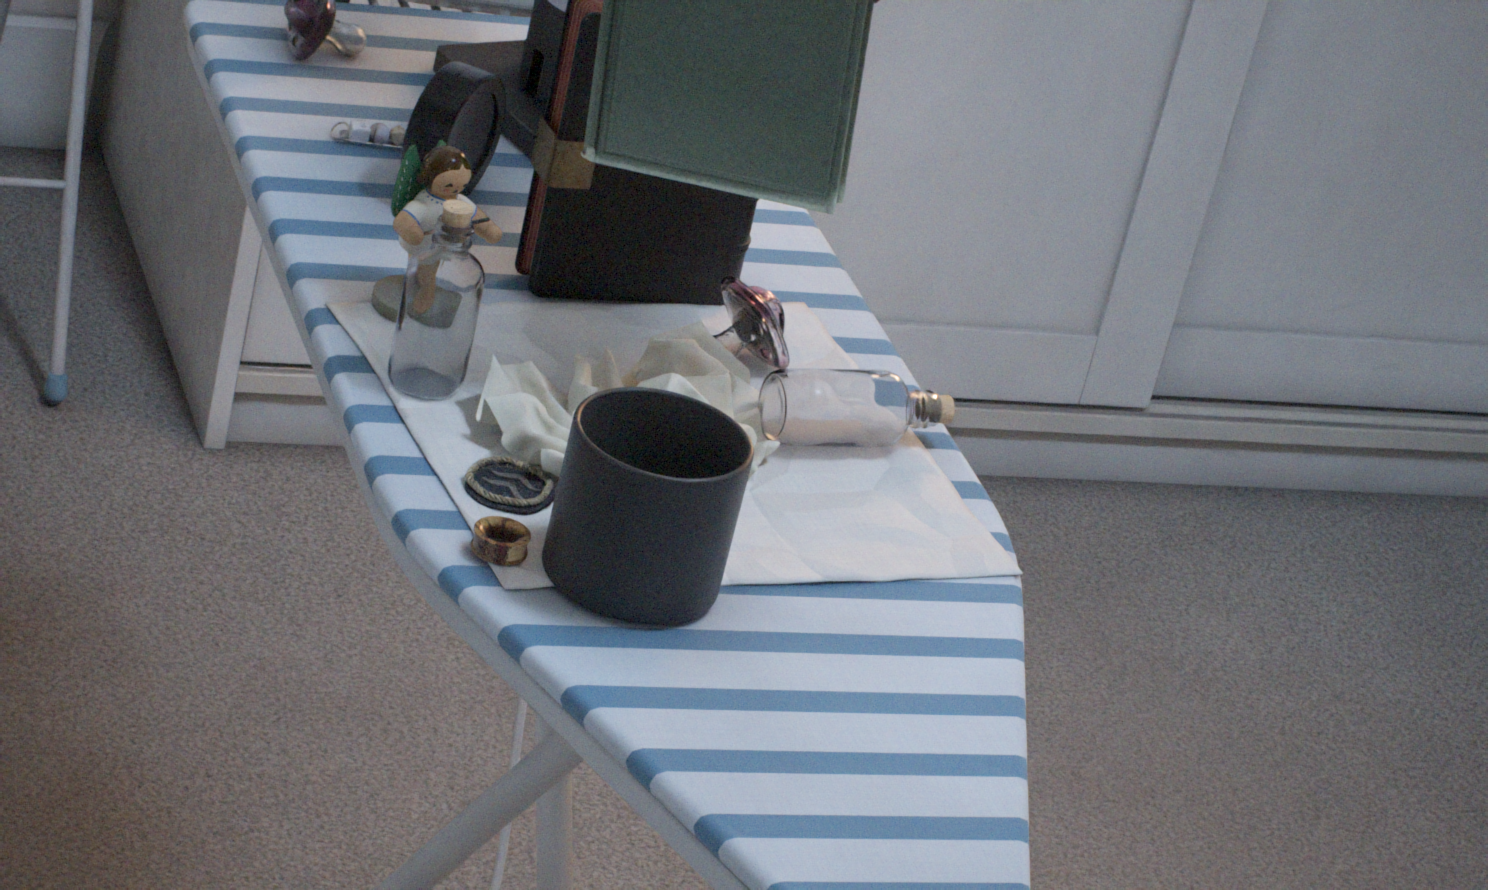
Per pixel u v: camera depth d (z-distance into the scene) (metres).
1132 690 3.727
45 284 3.954
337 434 3.796
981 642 1.996
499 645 1.921
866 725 1.906
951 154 3.828
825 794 1.847
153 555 3.566
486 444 2.058
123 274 4.007
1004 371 3.962
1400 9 3.918
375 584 3.605
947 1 3.743
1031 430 3.997
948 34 3.761
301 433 3.784
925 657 1.972
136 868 3.161
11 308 3.898
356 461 2.062
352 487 3.743
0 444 3.673
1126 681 3.739
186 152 3.862
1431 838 3.612
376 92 2.400
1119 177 3.894
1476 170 4.041
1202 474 4.103
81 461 3.679
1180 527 4.022
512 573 1.954
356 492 3.737
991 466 4.024
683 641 1.937
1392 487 4.180
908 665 1.962
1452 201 4.052
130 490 3.653
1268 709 3.749
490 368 2.069
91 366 3.834
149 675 3.400
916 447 2.154
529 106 2.391
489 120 2.294
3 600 3.451
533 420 2.055
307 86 2.387
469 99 2.251
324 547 3.640
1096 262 3.937
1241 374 4.079
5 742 3.270
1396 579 4.024
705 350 2.157
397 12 2.509
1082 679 3.725
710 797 1.825
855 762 1.876
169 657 3.431
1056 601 3.840
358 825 3.278
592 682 1.888
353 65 2.426
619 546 1.916
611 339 2.187
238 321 3.688
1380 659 3.876
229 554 3.595
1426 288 4.099
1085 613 3.832
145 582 3.525
